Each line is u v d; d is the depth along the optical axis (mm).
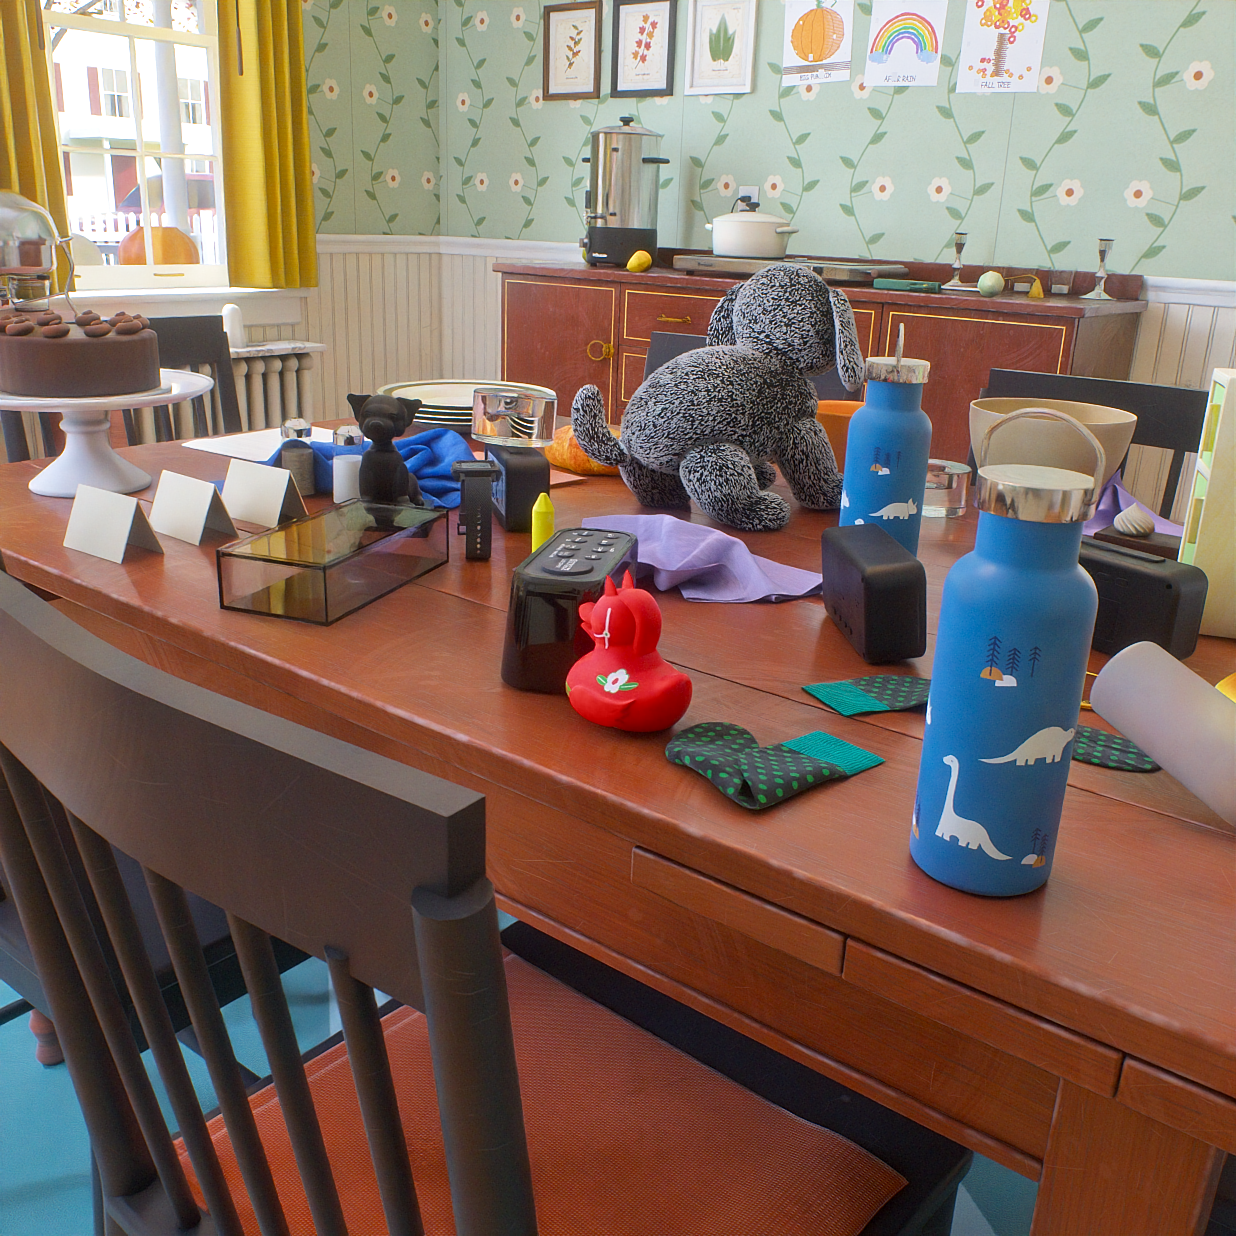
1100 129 2864
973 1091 605
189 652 992
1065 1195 579
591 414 1220
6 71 2884
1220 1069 470
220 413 3594
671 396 1200
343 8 3785
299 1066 484
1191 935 541
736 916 613
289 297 3858
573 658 771
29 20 2989
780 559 1127
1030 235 3026
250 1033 1558
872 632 847
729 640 903
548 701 776
